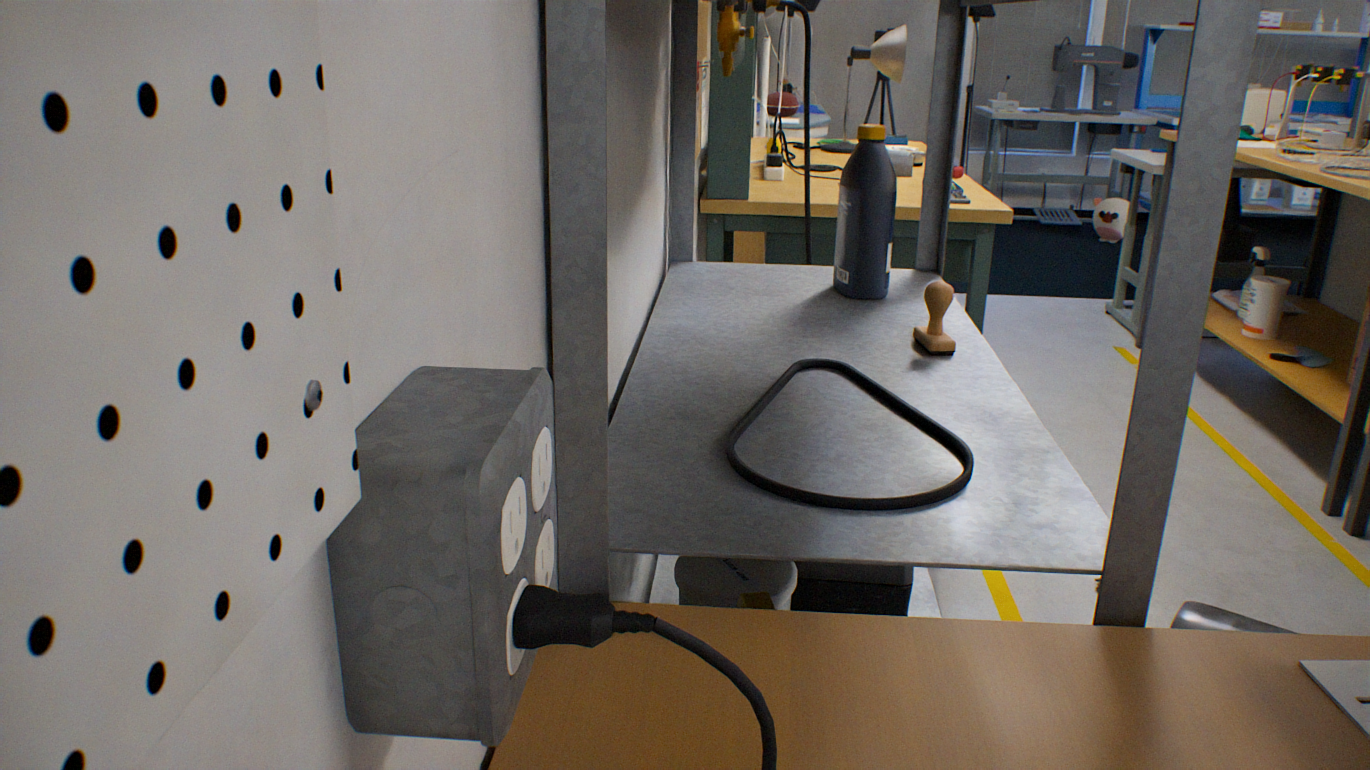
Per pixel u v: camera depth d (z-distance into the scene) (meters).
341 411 0.272
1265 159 3.229
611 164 0.919
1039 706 0.577
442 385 0.377
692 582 1.045
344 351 0.272
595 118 0.604
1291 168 3.064
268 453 0.231
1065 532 0.735
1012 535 0.730
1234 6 0.561
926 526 0.740
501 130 0.519
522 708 0.567
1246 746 0.546
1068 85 7.084
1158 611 2.366
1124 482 0.658
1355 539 2.721
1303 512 2.872
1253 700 0.584
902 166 2.736
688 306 1.297
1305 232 7.067
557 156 0.612
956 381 1.045
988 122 7.193
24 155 0.148
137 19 0.174
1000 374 1.069
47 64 0.152
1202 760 0.535
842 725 0.559
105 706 0.173
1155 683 0.599
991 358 1.120
